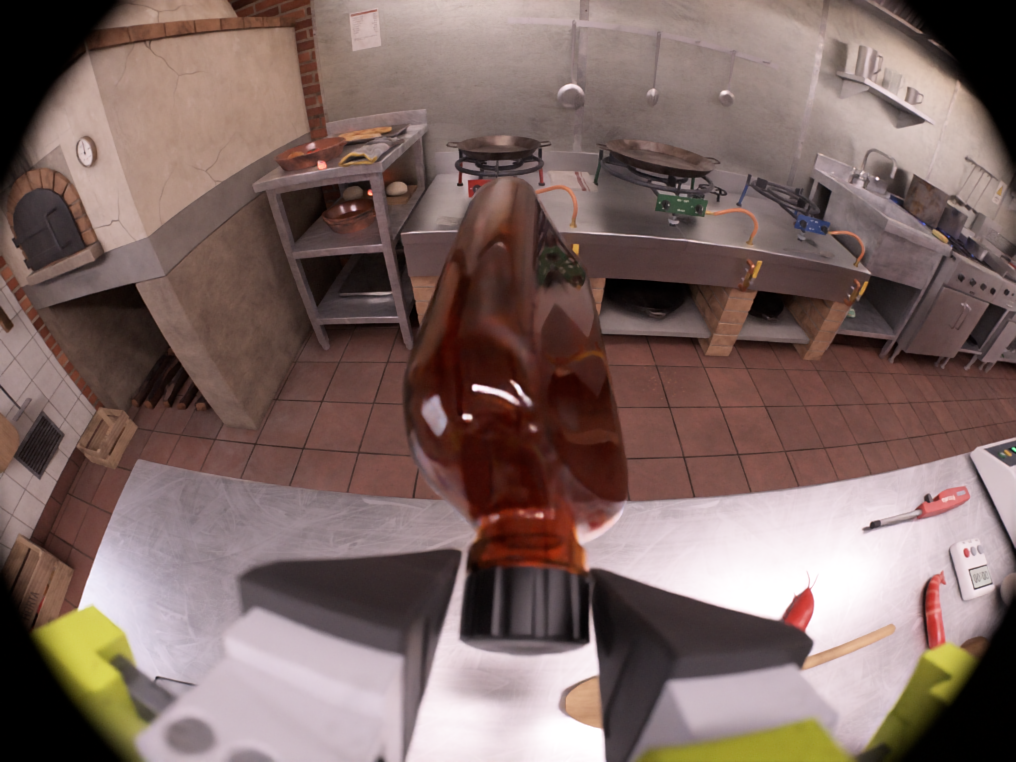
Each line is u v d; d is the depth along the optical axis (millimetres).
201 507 333
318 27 1231
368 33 1295
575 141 1733
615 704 54
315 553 314
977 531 254
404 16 1252
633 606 62
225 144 1050
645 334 1737
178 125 783
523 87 1541
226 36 819
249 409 1410
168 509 324
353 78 1464
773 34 1140
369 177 1217
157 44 547
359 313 1702
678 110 1560
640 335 1898
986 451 301
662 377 1694
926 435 1375
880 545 286
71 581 813
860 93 1213
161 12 533
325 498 355
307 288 1577
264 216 1412
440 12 1251
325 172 1158
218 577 282
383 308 1724
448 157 1797
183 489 345
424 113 1618
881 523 292
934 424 1418
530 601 74
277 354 1625
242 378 1362
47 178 530
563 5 1223
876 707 167
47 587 724
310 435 1469
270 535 322
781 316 1840
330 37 1283
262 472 1334
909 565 259
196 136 885
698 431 1481
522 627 70
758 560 302
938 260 1239
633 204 1565
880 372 1725
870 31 918
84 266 813
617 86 1508
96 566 251
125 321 1474
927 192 1278
